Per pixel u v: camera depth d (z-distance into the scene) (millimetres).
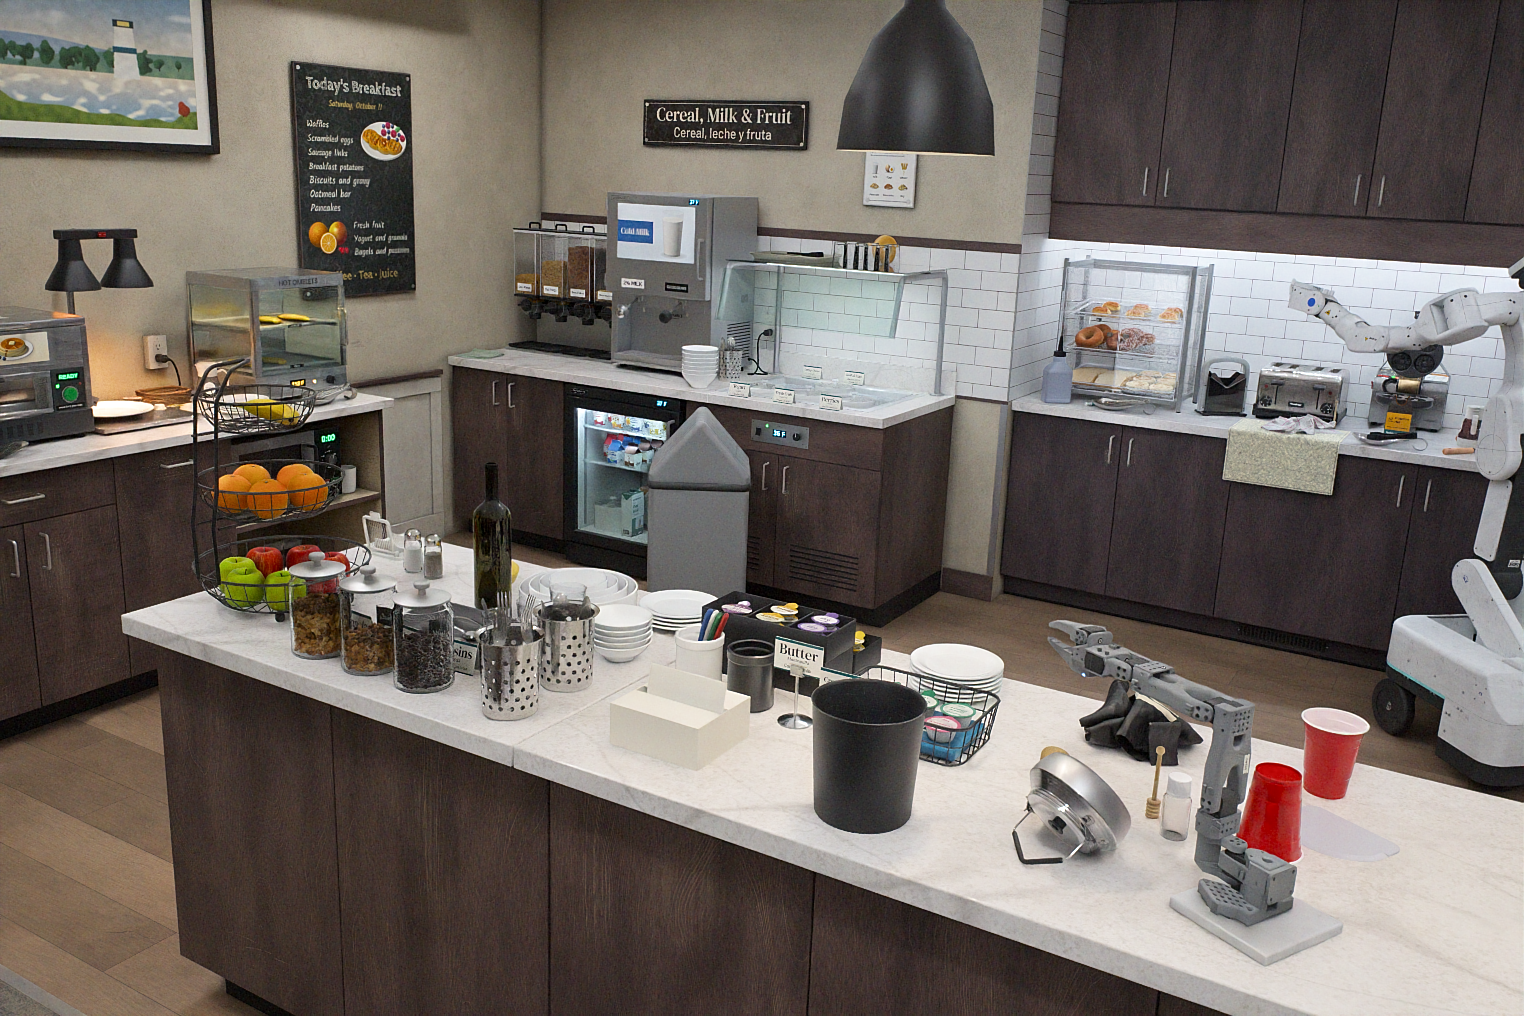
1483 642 4078
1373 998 1474
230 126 4796
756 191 5704
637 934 2013
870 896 1771
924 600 5476
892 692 1885
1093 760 2051
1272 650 5052
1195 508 5049
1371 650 4880
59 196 4290
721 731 2004
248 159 4884
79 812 3471
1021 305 5239
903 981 1770
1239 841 1632
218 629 2454
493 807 2127
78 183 4338
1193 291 5073
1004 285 5202
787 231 5658
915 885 1682
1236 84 4869
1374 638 4800
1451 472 4562
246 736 2441
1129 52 5045
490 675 2088
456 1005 2274
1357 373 5235
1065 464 5286
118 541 3994
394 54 5403
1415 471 4621
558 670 2214
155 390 4588
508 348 6163
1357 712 4484
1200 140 4973
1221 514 5001
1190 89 4956
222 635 2425
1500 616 4005
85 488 3873
